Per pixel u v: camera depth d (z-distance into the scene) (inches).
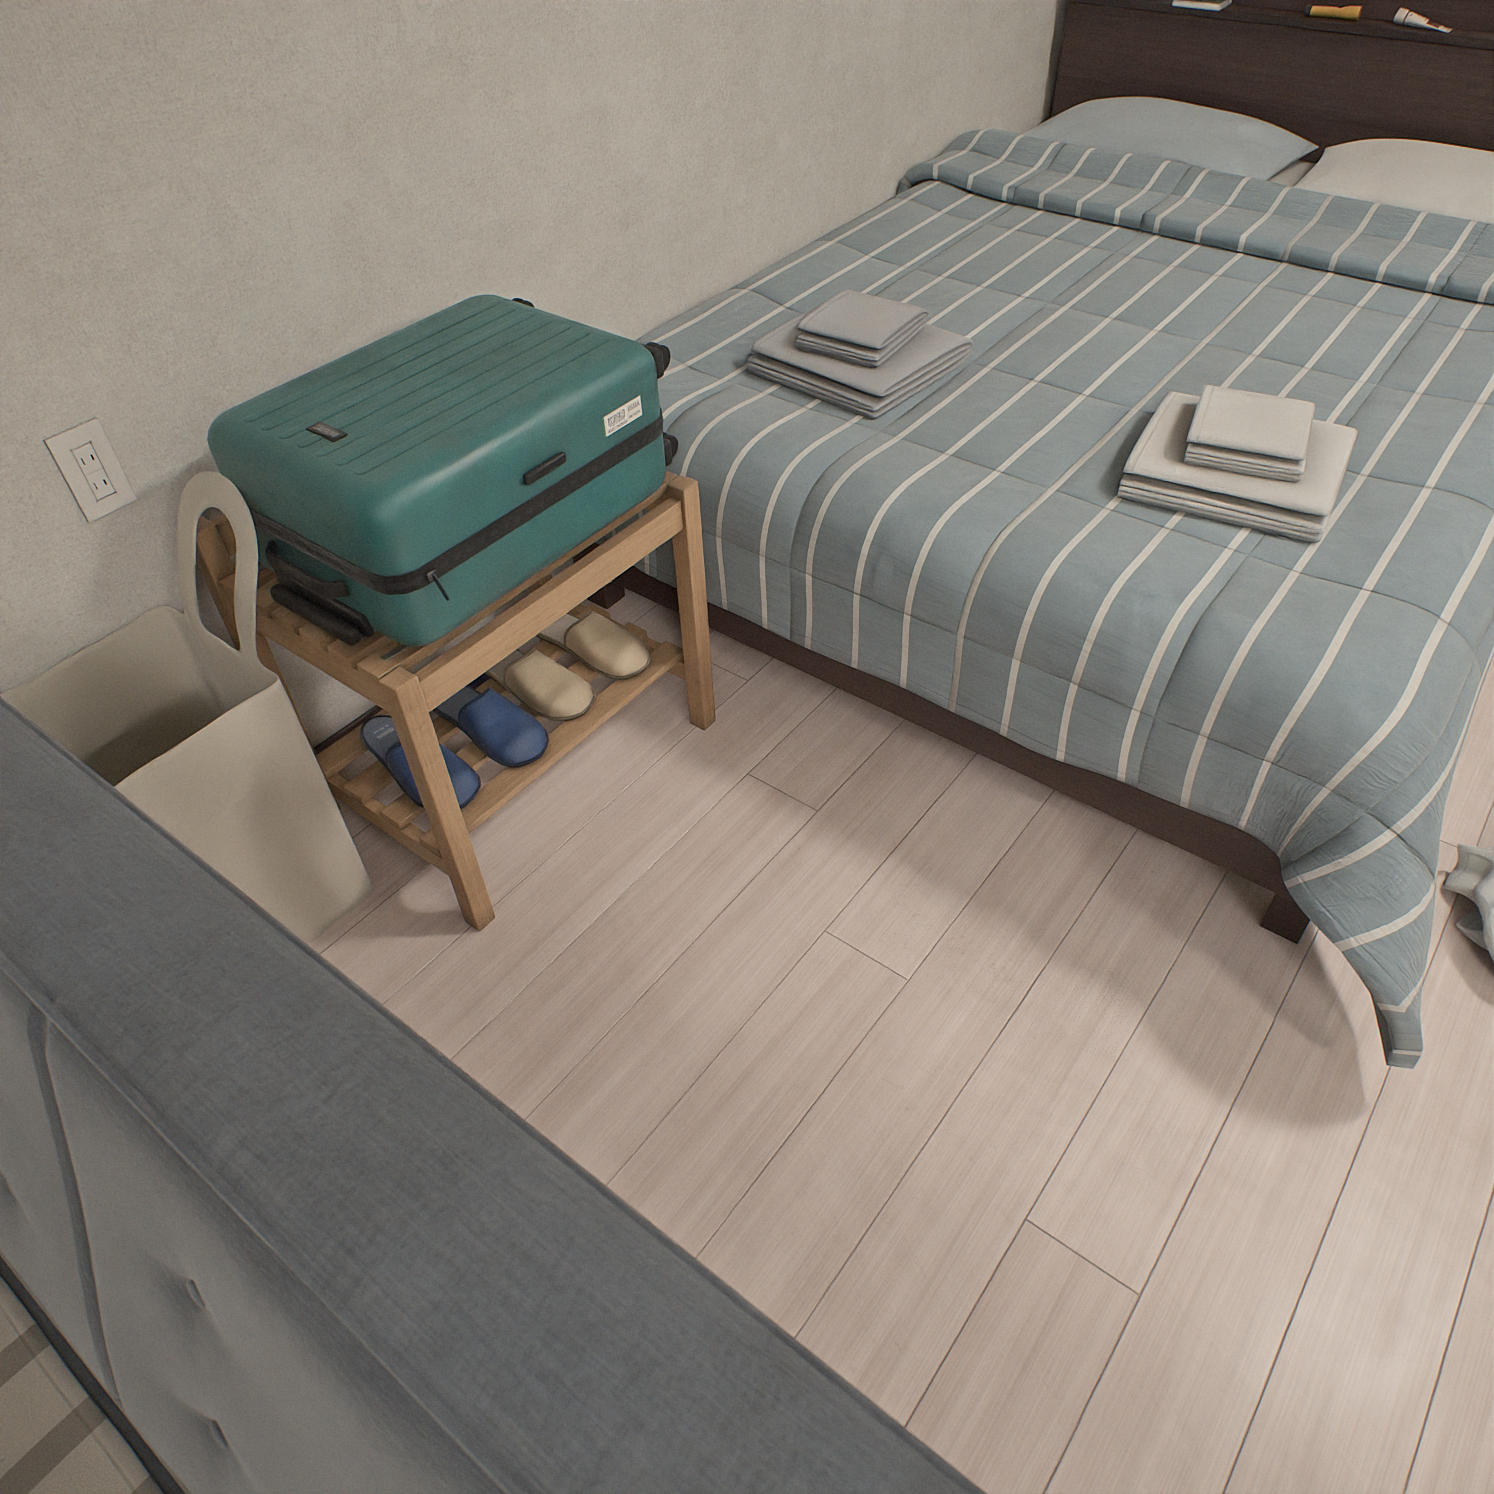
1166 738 56.90
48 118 48.11
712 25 76.80
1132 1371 48.35
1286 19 101.49
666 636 85.85
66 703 58.94
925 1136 56.30
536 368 56.20
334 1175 22.94
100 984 26.32
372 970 64.58
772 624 72.02
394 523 48.80
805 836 70.86
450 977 64.07
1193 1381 48.00
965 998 61.98
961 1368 48.65
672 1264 22.57
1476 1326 49.20
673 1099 58.19
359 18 57.09
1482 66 95.07
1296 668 52.68
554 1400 19.78
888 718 78.45
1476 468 63.73
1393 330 77.72
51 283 50.83
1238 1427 46.71
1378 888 51.32
